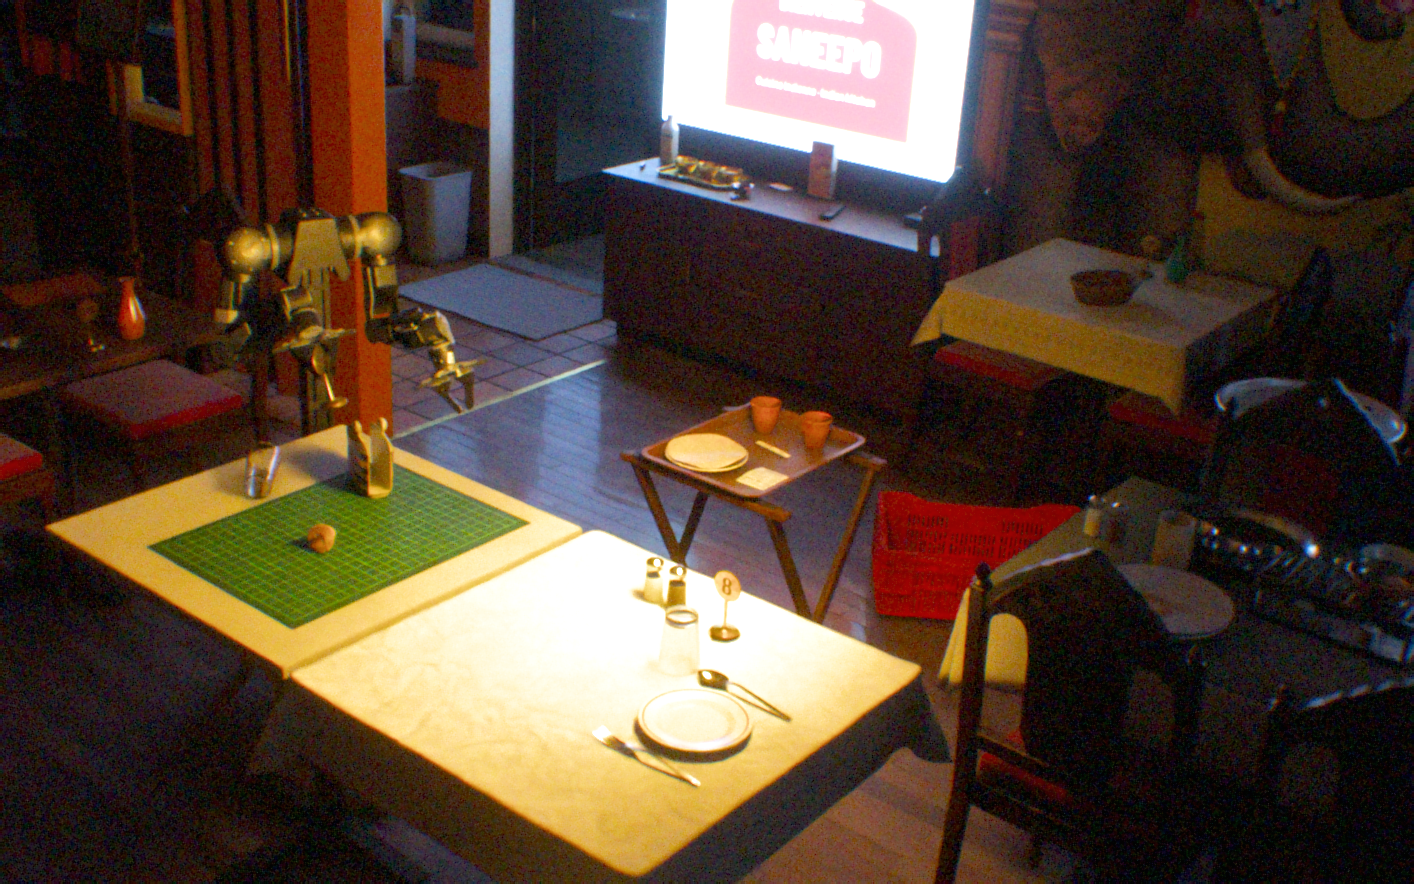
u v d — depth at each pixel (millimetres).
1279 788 2739
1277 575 3109
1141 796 2925
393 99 7096
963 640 3082
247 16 5154
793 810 2535
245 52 5195
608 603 2936
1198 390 4916
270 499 3268
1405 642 2839
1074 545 3266
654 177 6130
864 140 5817
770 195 5963
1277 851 2791
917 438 5655
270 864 3305
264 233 3430
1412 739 2328
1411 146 4661
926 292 5103
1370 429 3411
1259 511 3391
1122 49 5150
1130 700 2890
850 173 5971
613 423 5645
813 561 4742
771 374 6045
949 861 3059
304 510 3224
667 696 2625
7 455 4054
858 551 4816
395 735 2498
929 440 5642
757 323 5927
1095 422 5049
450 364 3461
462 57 7146
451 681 2664
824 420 3699
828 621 4413
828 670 2755
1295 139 4875
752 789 2412
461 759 2456
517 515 3256
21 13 5931
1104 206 5350
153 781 3585
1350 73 4713
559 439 5491
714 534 4876
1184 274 4975
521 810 2337
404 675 2674
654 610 2920
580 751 2495
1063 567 2650
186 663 4050
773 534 3434
